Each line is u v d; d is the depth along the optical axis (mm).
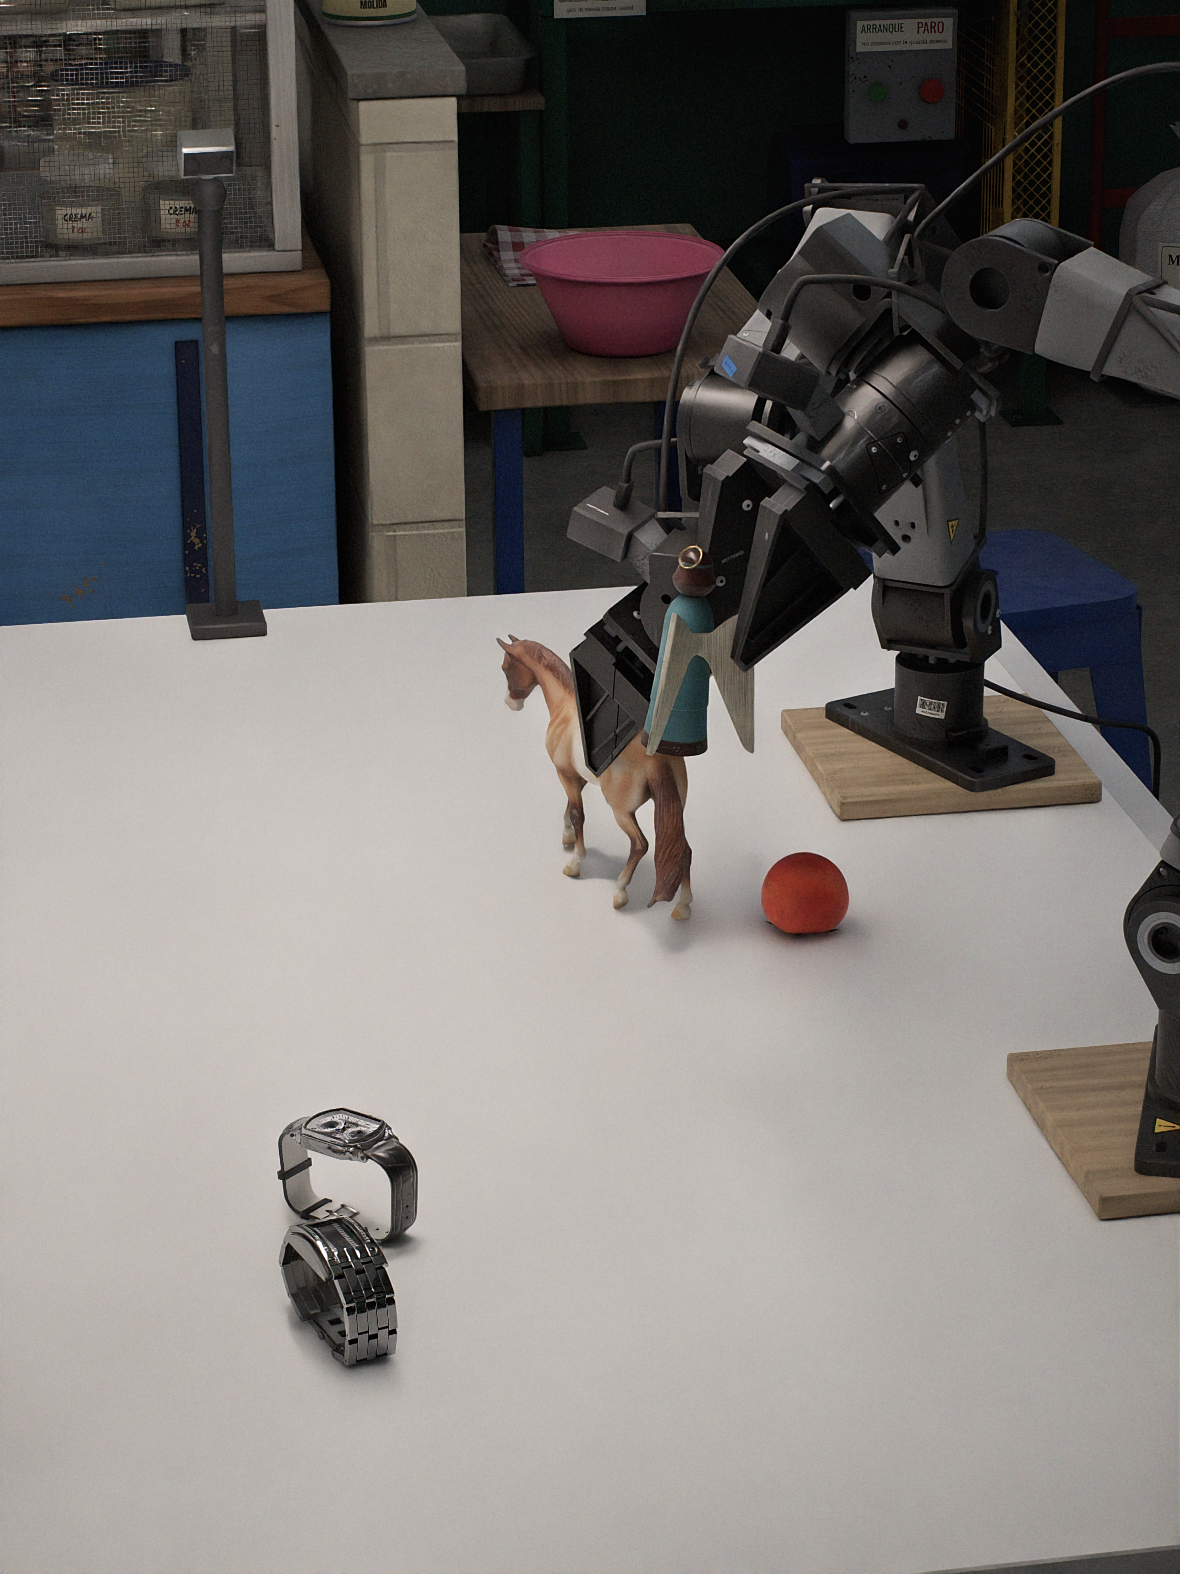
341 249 4171
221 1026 2405
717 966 2485
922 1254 2117
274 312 3993
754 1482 1898
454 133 3921
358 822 2725
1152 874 2189
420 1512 1875
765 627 2162
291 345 4023
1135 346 2086
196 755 2853
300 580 4114
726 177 7073
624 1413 1961
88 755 2854
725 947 2513
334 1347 2021
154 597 4095
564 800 2761
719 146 7050
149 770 2824
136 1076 2338
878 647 3066
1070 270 2098
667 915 2564
